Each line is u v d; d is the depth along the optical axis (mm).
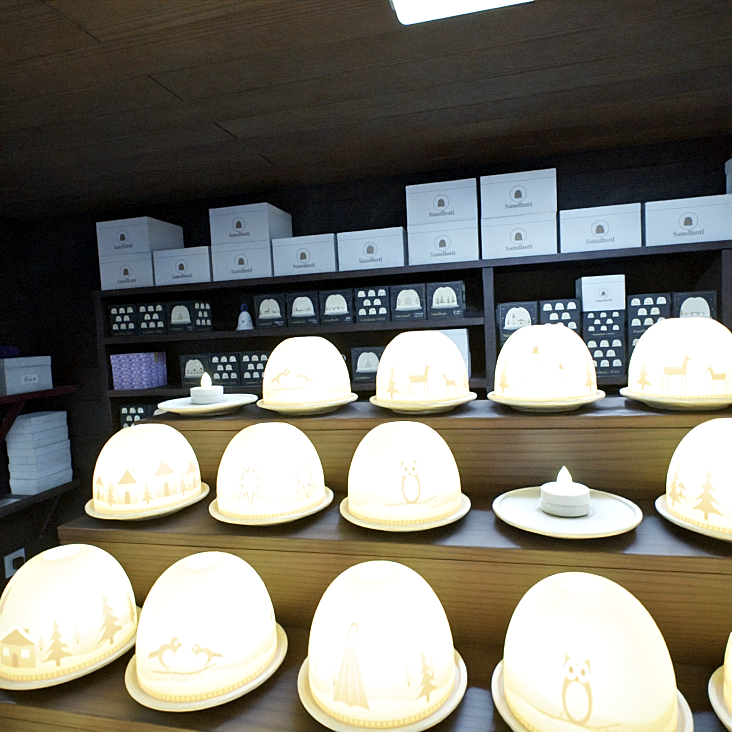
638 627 303
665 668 300
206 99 1137
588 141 1535
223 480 473
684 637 378
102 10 815
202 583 369
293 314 1654
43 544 2171
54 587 393
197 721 348
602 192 1627
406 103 1210
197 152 1457
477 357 1755
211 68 1007
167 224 1851
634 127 1441
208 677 351
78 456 2165
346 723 323
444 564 415
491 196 1479
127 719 353
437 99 1197
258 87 1094
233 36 904
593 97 1231
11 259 2073
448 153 1577
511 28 924
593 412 507
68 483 2091
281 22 871
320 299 1632
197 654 350
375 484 432
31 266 2145
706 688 353
